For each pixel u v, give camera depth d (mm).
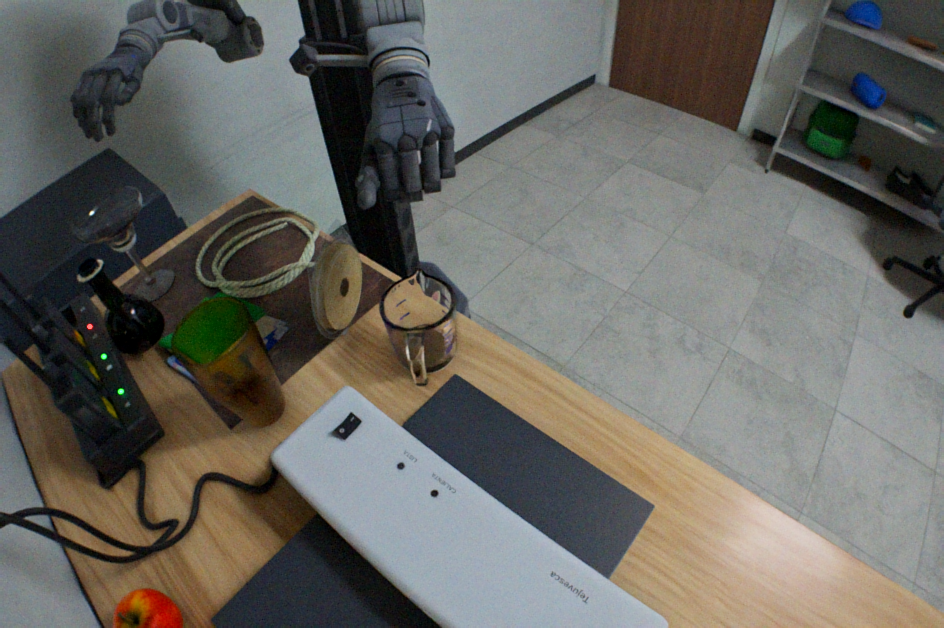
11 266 742
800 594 392
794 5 1962
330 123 1029
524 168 2369
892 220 2148
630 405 1509
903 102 1891
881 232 2077
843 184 2347
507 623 330
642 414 1489
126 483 480
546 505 429
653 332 1690
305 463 414
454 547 367
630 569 423
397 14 434
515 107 2554
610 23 2705
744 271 1883
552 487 439
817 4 1882
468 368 572
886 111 1823
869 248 1993
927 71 1712
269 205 800
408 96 420
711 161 2433
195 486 481
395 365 577
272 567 397
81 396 414
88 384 449
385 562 360
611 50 2838
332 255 531
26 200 909
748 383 1542
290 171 1656
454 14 1839
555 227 2063
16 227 834
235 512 464
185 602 402
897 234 2072
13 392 562
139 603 348
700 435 1432
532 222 2088
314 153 1700
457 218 2119
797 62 2155
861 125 2127
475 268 1913
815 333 1670
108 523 449
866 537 1181
